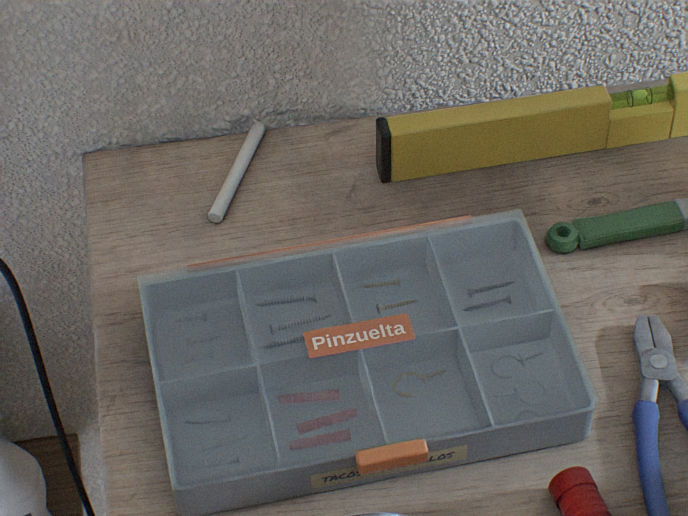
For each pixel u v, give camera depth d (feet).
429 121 3.615
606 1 3.785
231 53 3.713
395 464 3.026
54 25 3.561
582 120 3.679
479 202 3.661
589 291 3.469
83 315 4.351
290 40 3.713
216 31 3.654
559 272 3.509
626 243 3.564
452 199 3.670
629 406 3.254
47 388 4.052
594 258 3.535
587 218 3.567
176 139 3.897
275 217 3.642
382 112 3.945
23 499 4.037
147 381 3.324
